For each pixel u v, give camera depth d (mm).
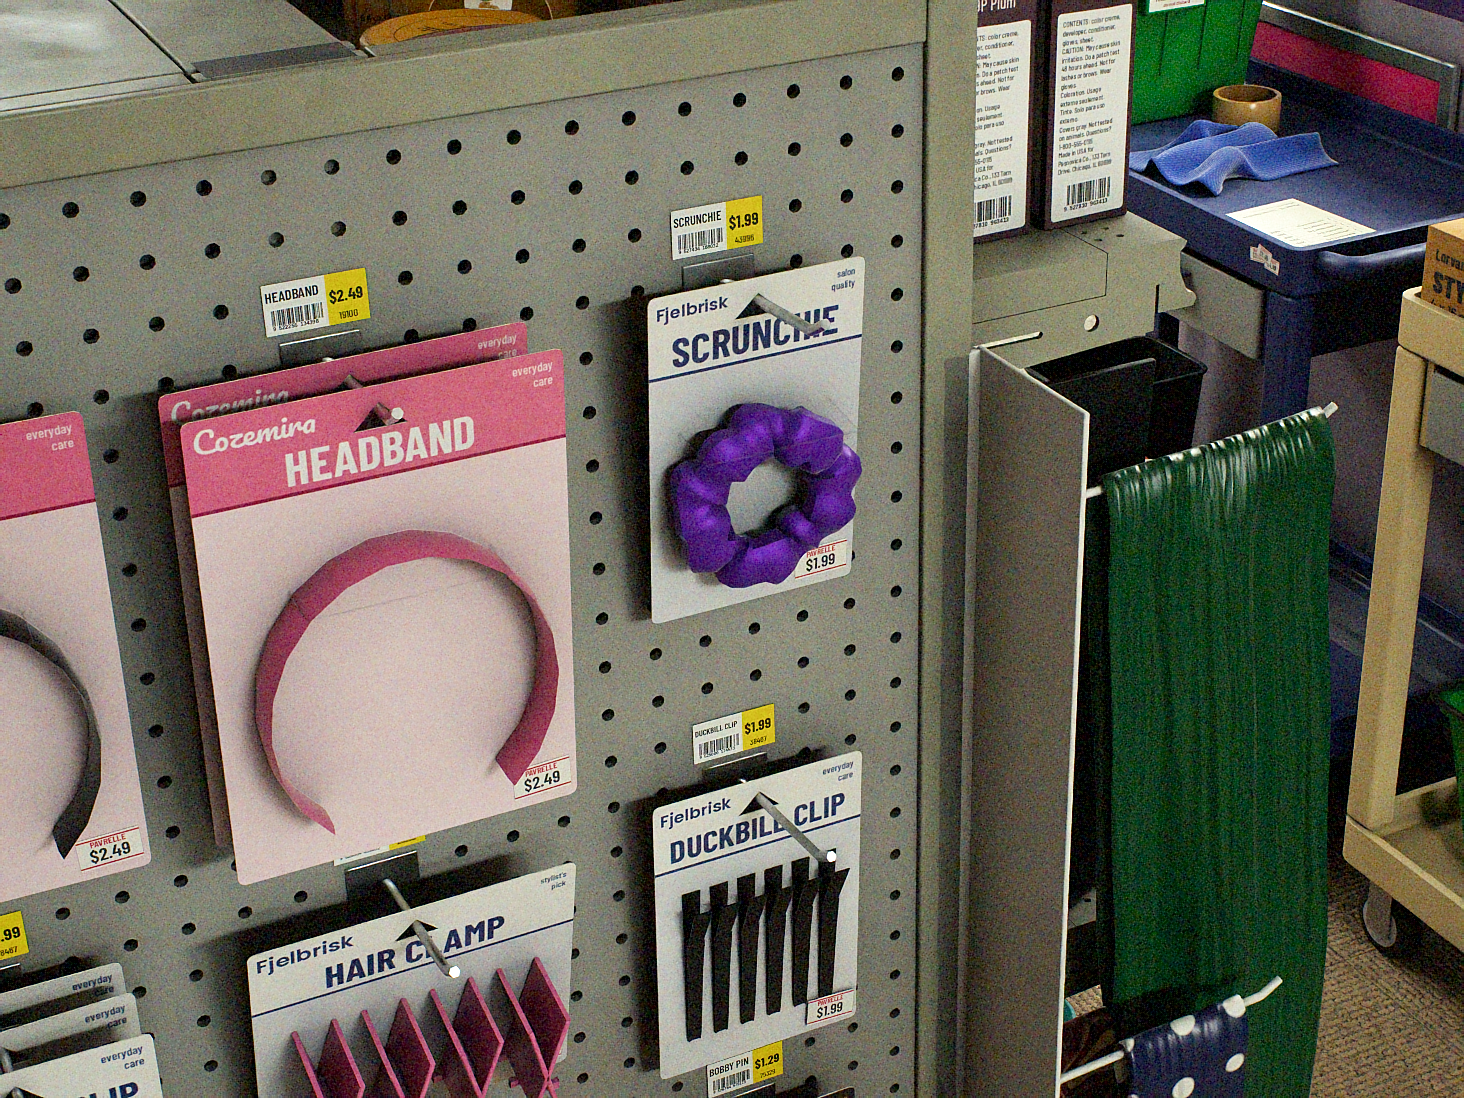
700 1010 1145
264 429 862
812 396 1018
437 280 953
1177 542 1155
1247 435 1161
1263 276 2750
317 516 890
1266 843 1276
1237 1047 1241
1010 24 1101
